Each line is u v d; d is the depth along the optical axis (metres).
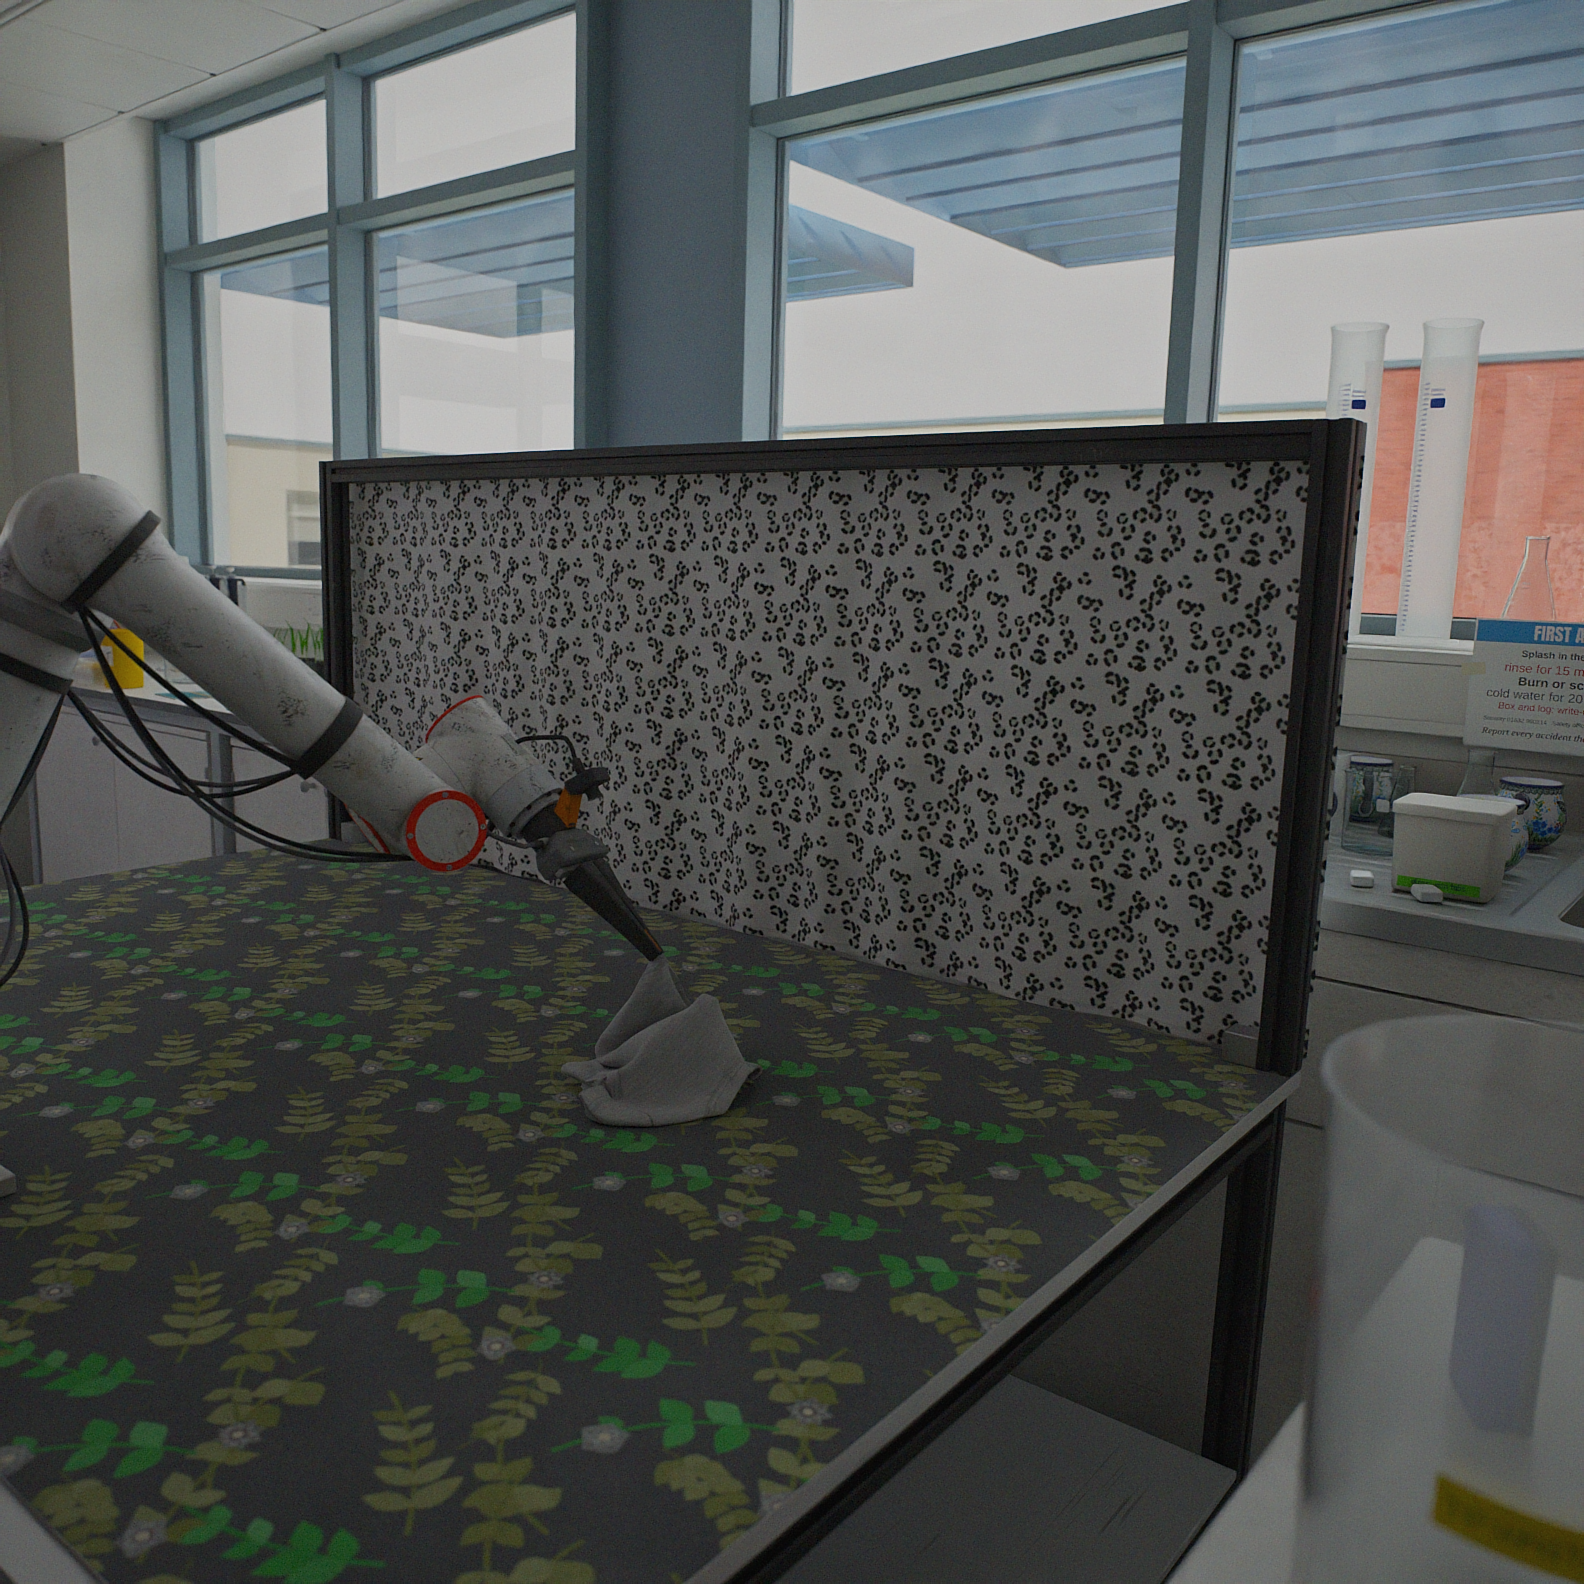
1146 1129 1.351
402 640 2.501
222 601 1.183
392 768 1.272
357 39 4.193
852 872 1.923
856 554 1.852
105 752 3.546
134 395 5.123
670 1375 0.920
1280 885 1.482
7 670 1.203
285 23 3.688
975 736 1.763
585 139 3.647
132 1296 0.995
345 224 4.382
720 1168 1.240
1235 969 1.583
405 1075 1.439
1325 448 1.400
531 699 2.292
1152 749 1.617
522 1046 1.535
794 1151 1.280
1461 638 2.448
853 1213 1.160
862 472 1.829
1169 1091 1.453
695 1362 0.936
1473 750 2.133
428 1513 0.778
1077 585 1.646
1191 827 1.591
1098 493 1.617
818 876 1.944
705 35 3.456
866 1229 1.132
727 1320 0.990
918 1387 0.914
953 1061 1.525
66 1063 1.441
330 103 4.337
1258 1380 1.697
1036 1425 1.654
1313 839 1.455
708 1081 1.370
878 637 1.839
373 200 4.271
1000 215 4.105
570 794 1.411
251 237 4.726
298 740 1.227
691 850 2.111
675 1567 0.742
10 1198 1.137
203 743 3.214
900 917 1.861
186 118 4.924
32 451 5.233
